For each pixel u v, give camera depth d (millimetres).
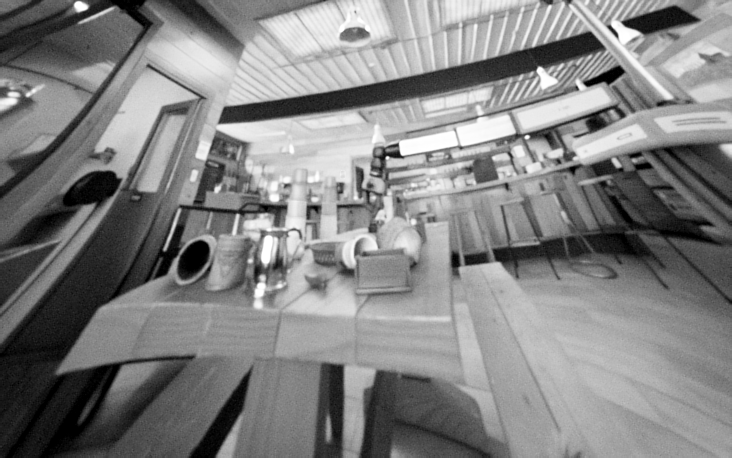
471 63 4473
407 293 351
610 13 3726
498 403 503
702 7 3350
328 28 3429
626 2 3532
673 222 2680
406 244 542
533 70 4021
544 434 473
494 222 2744
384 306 311
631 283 1718
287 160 7035
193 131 2365
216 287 390
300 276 476
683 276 1869
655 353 1243
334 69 4361
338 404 959
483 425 898
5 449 1188
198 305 345
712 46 3327
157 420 575
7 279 827
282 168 6873
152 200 1818
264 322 310
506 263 2323
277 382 362
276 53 3885
